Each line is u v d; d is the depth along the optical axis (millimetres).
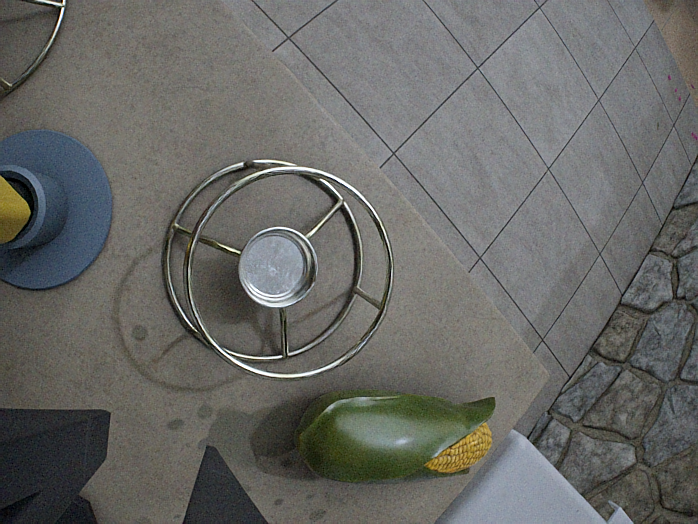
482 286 1413
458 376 316
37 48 193
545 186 1473
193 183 236
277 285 236
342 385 283
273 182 253
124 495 238
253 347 259
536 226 1474
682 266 1529
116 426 233
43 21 192
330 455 226
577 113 1504
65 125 206
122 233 225
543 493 445
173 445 247
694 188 1735
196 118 232
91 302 222
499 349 327
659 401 1262
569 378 1632
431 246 295
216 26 229
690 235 1593
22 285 204
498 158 1385
